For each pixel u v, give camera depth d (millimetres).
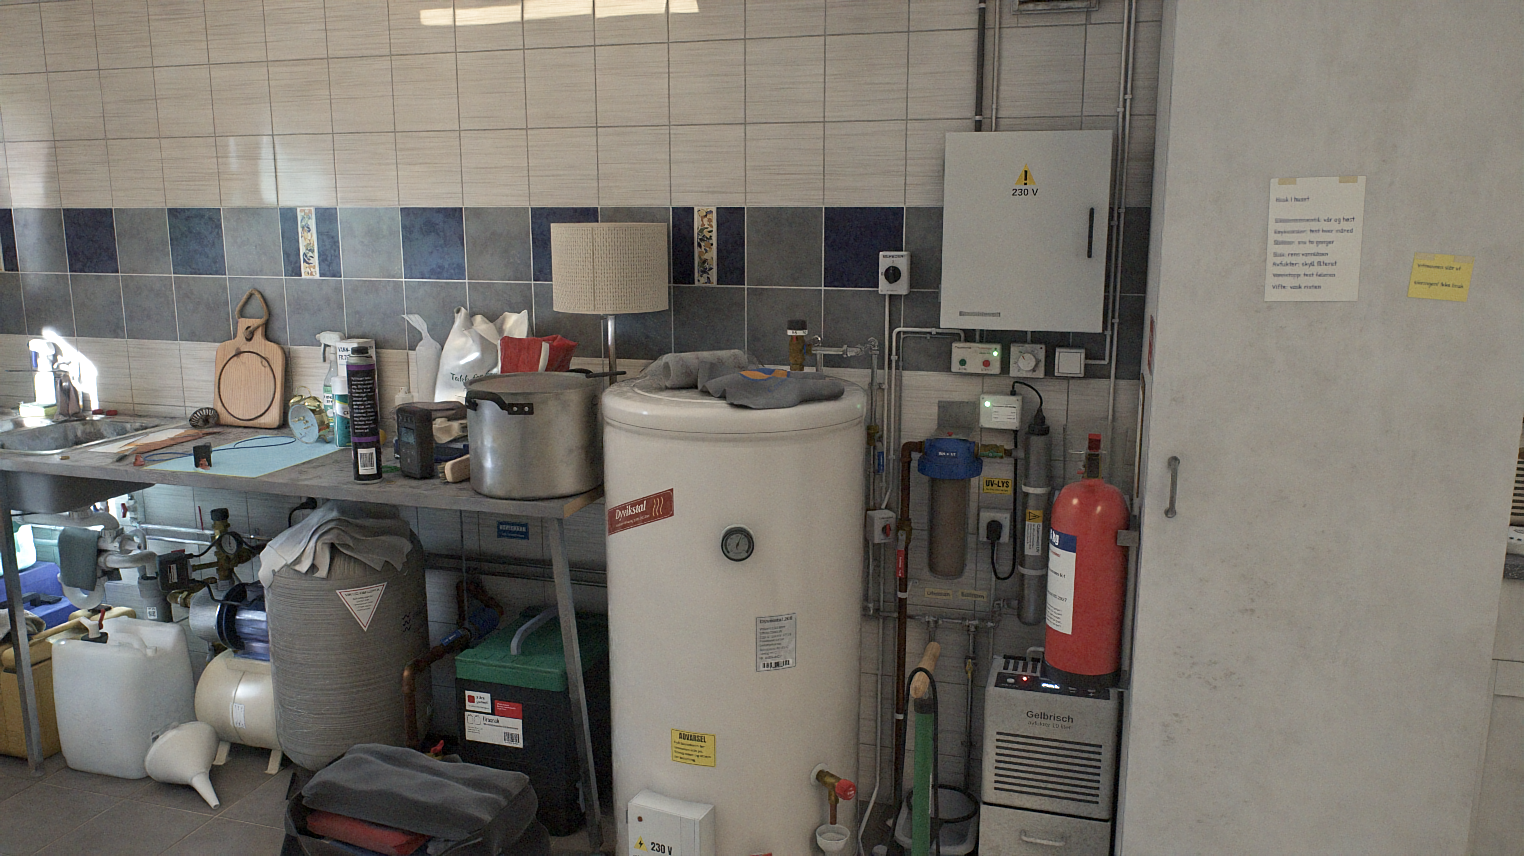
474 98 2985
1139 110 2522
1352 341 1946
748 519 2251
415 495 2536
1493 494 1924
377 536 2833
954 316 2603
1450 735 2013
